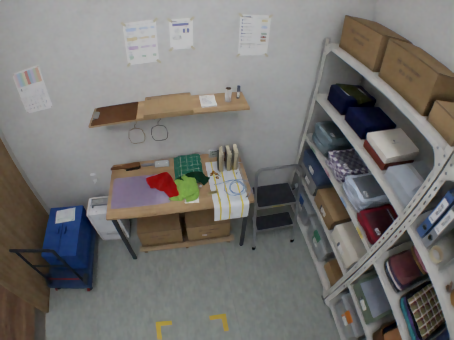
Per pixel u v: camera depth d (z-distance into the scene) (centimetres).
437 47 102.0
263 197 226.7
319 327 186.7
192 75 172.2
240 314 198.8
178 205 186.2
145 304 201.9
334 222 188.9
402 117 151.0
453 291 75.1
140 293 208.8
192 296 209.7
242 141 224.4
